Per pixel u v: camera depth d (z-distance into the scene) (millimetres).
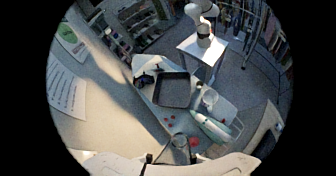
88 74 263
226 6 885
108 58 773
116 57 1258
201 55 592
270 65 820
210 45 601
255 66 1061
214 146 564
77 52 210
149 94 558
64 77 85
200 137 334
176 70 584
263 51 1050
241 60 1265
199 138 332
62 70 77
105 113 227
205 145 299
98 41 763
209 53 578
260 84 871
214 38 631
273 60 773
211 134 272
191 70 1553
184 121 407
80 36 283
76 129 59
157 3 1519
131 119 360
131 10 1428
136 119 400
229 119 323
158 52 2126
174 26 2688
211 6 274
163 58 685
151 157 85
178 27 2558
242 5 535
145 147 243
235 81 1151
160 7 1607
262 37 1198
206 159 65
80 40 270
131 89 760
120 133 213
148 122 485
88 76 256
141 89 598
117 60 1164
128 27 1601
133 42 2165
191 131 367
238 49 1404
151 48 2339
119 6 1104
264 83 819
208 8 290
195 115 350
